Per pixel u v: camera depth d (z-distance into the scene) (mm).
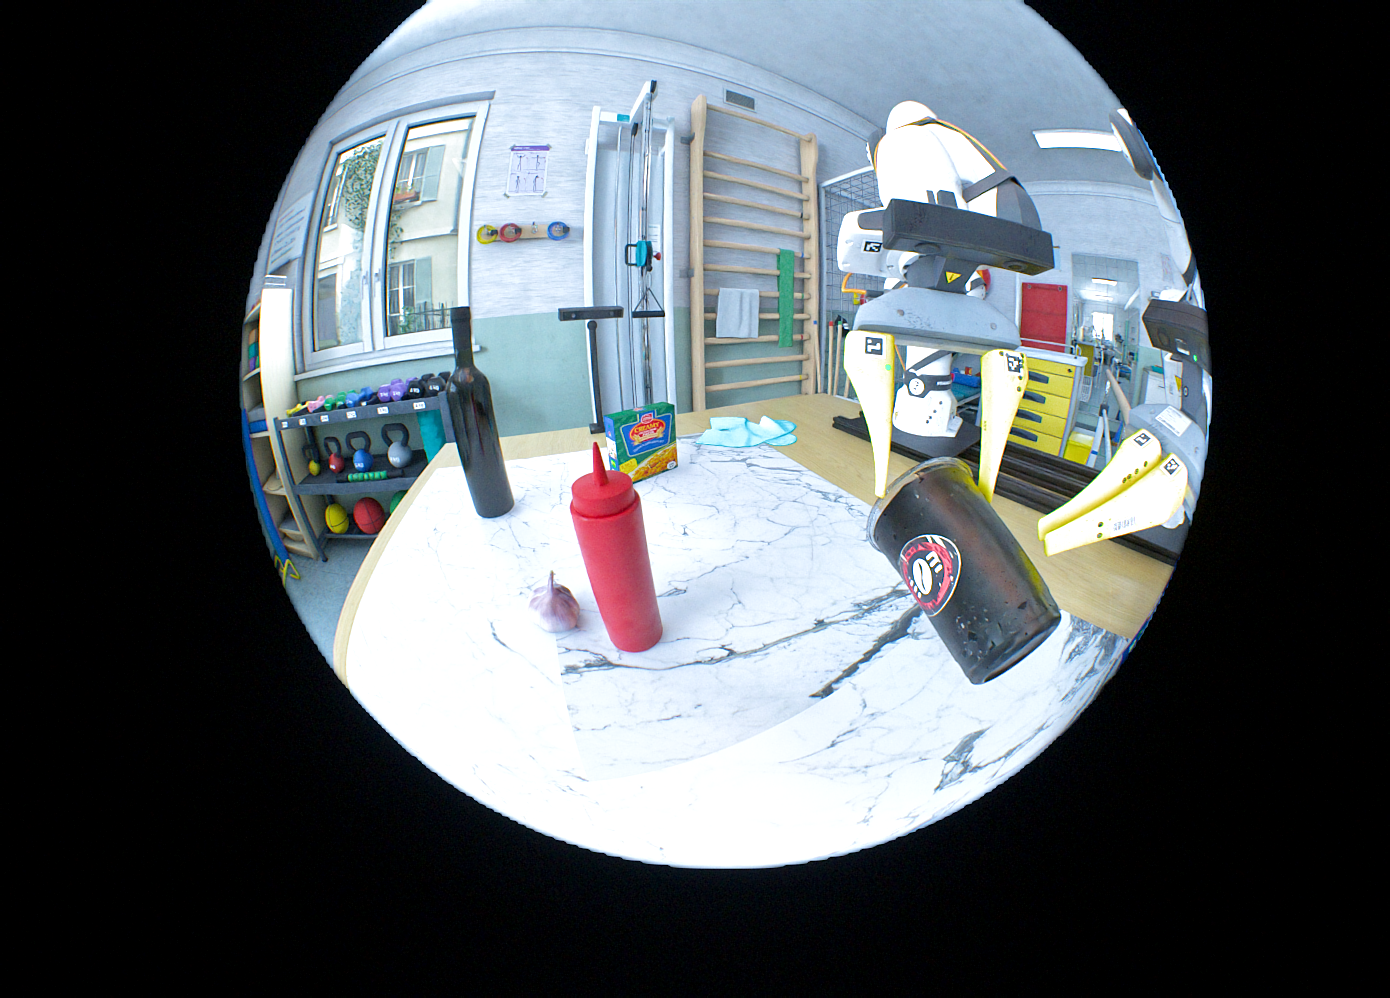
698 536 423
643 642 236
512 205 1290
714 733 160
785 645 248
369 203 882
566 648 228
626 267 1587
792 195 1964
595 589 221
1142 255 1251
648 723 165
